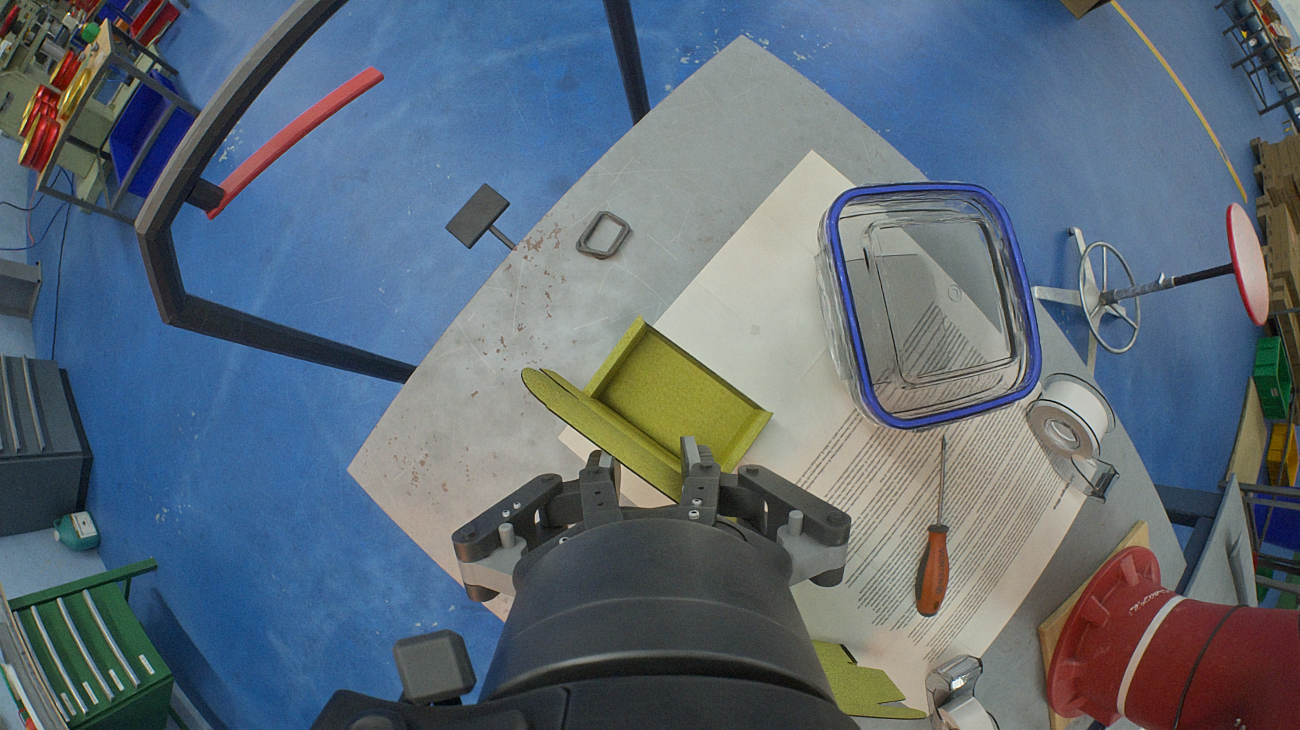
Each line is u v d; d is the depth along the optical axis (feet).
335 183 3.719
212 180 3.688
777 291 1.114
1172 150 4.000
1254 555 3.062
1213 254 3.971
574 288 1.106
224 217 3.682
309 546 3.623
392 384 3.686
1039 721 1.099
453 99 3.763
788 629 0.266
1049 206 3.866
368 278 3.704
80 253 3.589
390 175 3.732
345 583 3.623
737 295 1.112
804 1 3.868
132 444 3.572
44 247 3.540
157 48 3.552
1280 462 3.502
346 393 3.674
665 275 1.111
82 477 3.342
